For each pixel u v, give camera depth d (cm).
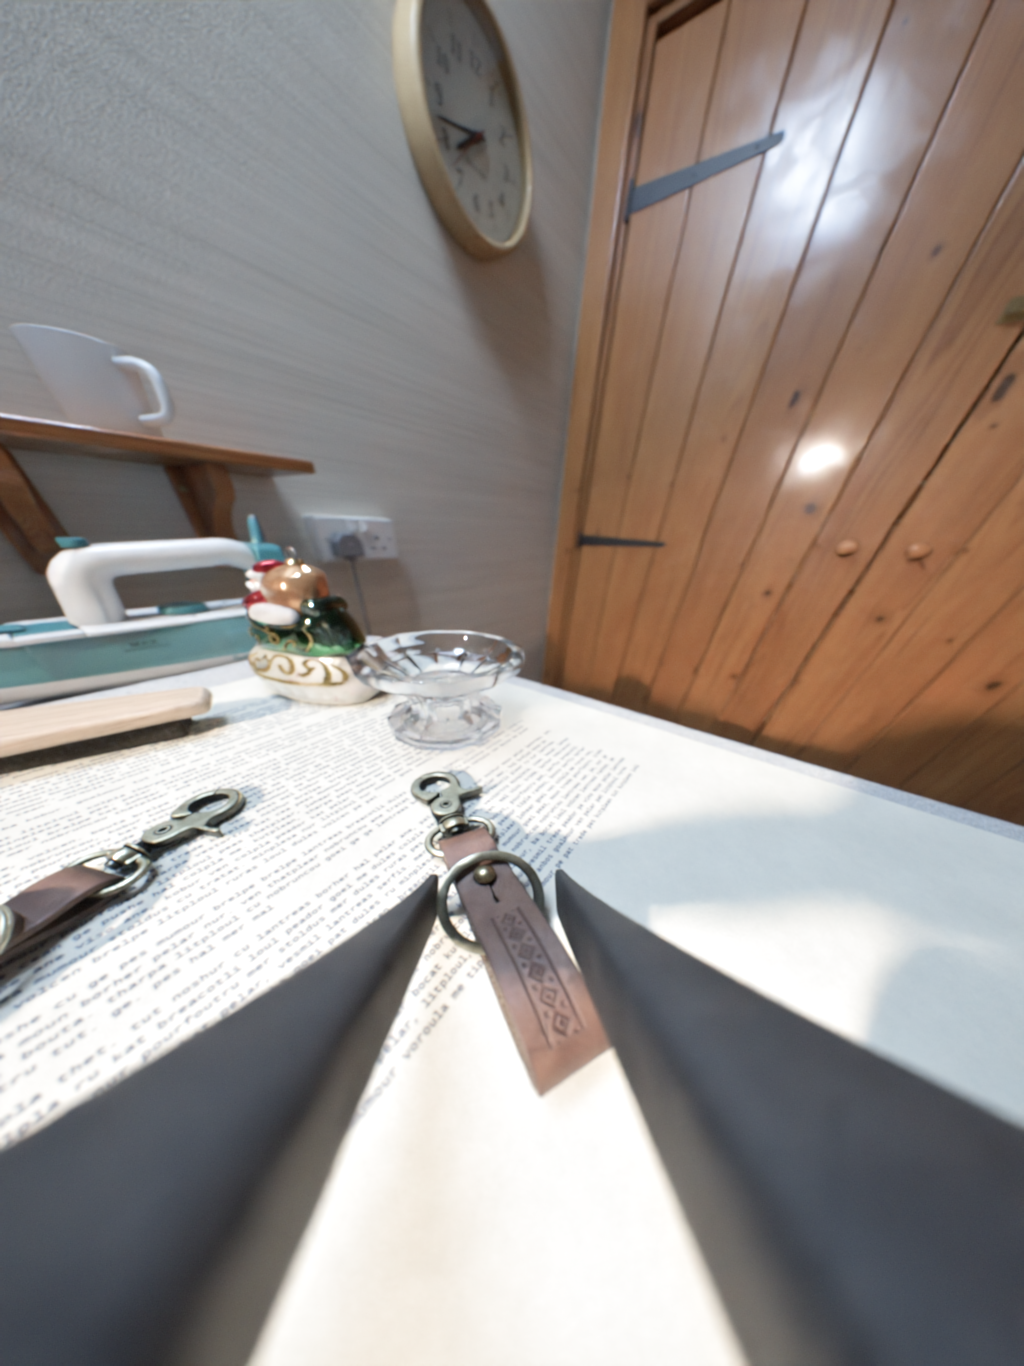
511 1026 9.5
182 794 17.4
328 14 38.7
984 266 53.8
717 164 62.4
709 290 70.2
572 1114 8.3
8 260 31.2
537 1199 7.3
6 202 30.2
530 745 22.4
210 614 33.7
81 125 31.2
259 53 36.5
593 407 90.7
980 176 50.7
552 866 14.4
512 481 89.3
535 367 79.9
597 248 74.9
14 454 35.3
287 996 5.4
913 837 16.5
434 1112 8.3
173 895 12.7
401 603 78.8
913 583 74.6
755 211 62.7
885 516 72.1
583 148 67.2
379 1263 6.6
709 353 74.8
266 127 38.7
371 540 64.1
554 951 9.6
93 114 31.4
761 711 105.3
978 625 72.4
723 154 61.5
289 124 39.8
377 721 24.4
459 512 80.6
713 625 100.9
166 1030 9.4
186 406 42.7
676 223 68.4
